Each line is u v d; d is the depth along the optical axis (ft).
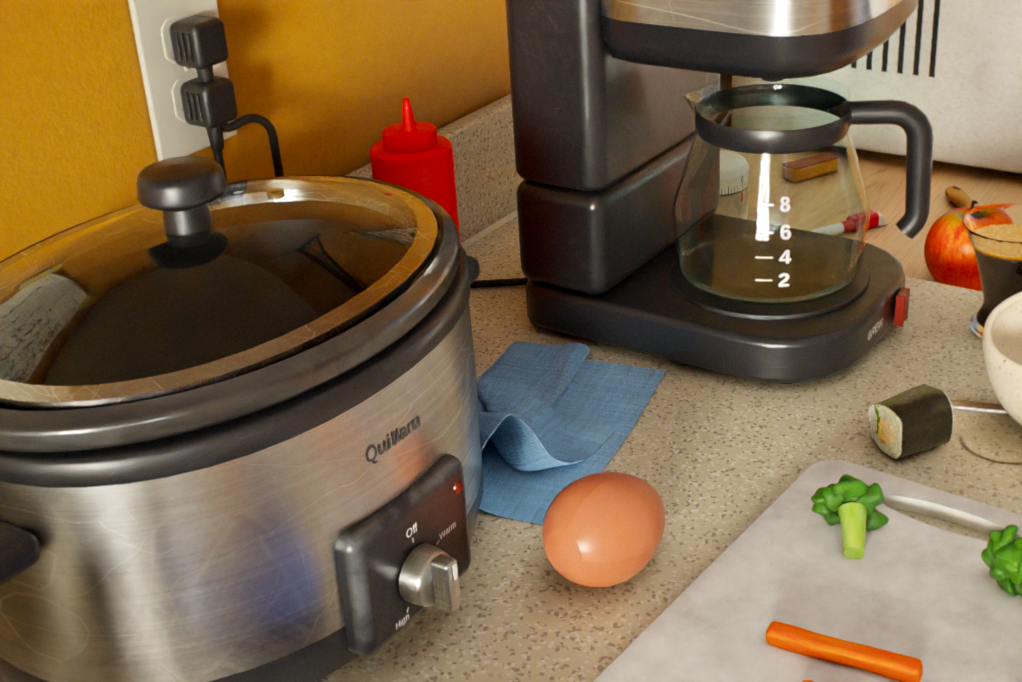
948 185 4.476
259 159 3.202
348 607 2.158
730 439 2.852
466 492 2.420
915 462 2.733
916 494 2.584
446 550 2.305
